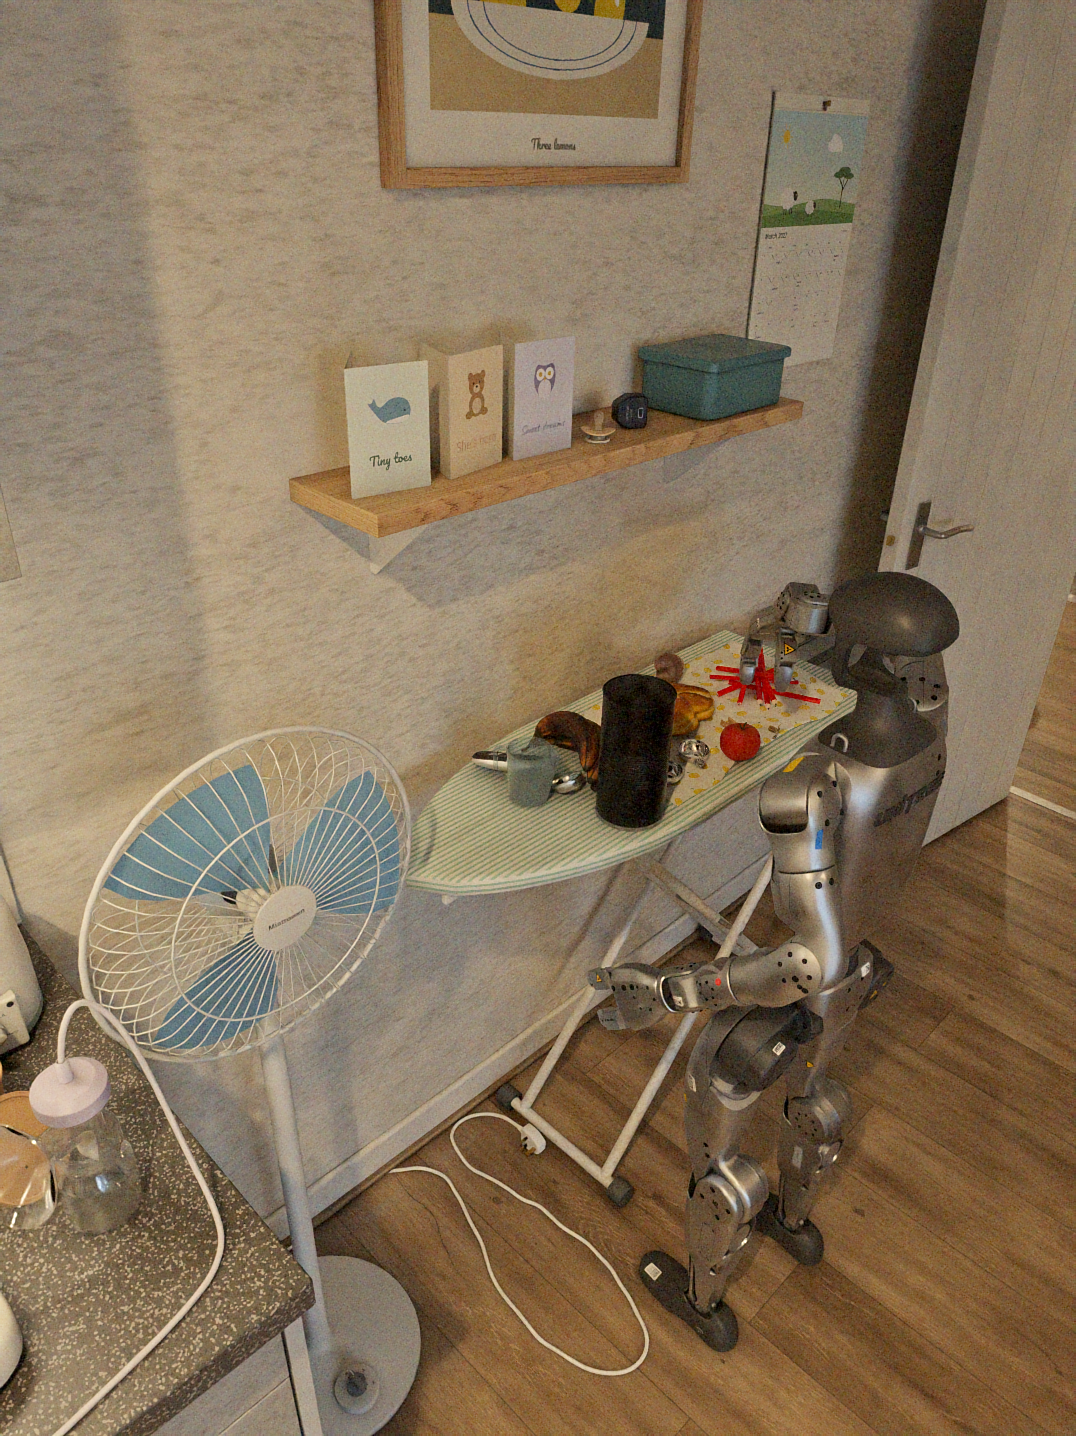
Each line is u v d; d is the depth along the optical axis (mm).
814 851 1134
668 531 1875
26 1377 774
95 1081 828
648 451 1459
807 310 1912
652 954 2447
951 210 1868
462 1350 1679
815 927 1145
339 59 1108
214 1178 932
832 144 1776
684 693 1720
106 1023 1050
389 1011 1821
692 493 1884
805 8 1607
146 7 955
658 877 1793
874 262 2030
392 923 1734
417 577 1480
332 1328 1665
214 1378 805
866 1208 1923
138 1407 759
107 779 1243
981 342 2046
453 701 1635
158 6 962
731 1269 1614
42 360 1011
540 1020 2203
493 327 1405
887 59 1810
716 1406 1612
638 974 1353
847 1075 2199
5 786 1152
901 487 2126
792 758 1219
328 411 1270
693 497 1891
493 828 1462
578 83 1334
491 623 1629
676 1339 1704
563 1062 2213
